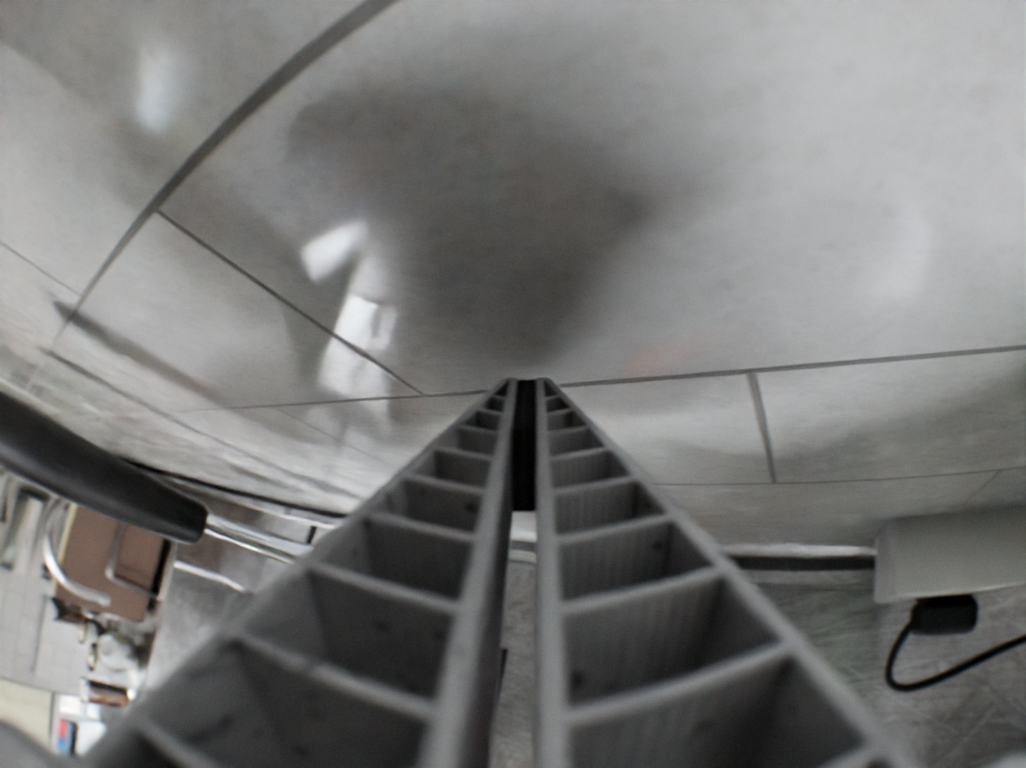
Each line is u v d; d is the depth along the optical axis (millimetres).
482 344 121
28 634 1386
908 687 266
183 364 192
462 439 74
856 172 52
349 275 104
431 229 85
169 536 157
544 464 59
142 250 108
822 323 83
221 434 330
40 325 197
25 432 111
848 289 72
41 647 1423
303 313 125
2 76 52
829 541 271
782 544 300
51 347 234
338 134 67
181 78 58
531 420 81
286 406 213
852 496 176
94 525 925
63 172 80
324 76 57
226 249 102
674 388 121
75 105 62
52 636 1487
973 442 108
